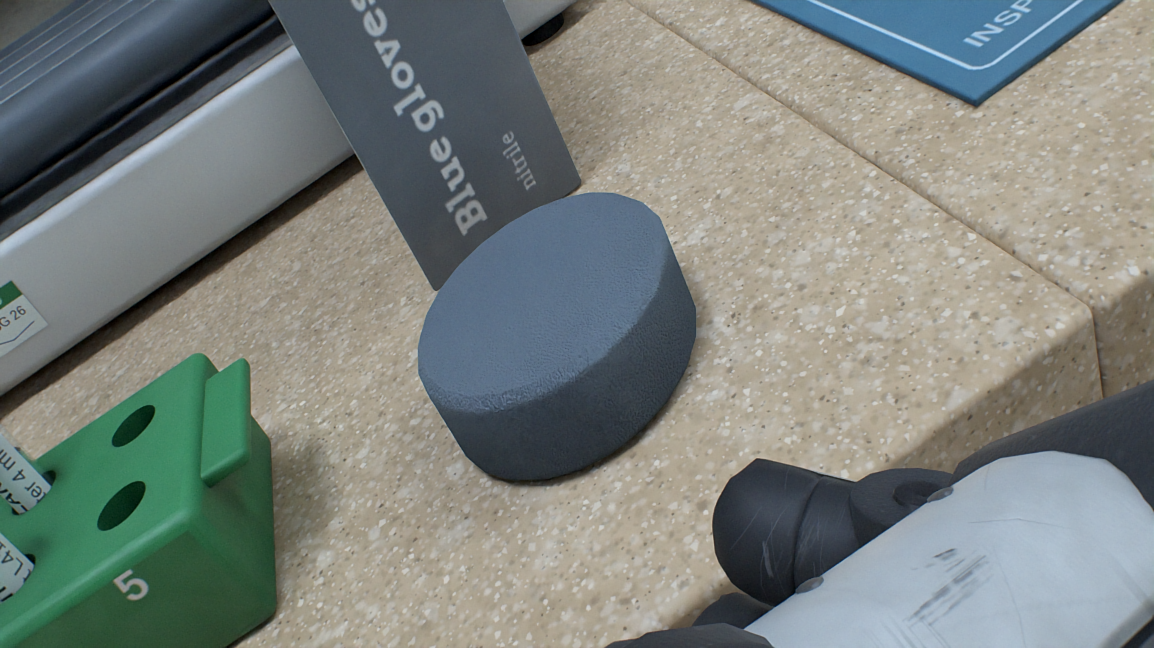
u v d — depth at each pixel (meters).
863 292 0.261
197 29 0.437
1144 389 0.076
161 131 0.439
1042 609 0.061
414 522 0.279
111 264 0.450
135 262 0.454
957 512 0.070
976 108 0.294
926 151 0.291
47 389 0.465
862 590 0.064
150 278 0.459
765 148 0.330
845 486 0.142
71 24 0.523
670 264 0.264
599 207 0.289
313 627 0.268
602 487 0.255
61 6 0.673
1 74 0.495
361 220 0.437
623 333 0.247
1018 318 0.232
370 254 0.409
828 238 0.283
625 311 0.249
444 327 0.282
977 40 0.313
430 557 0.266
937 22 0.330
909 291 0.254
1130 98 0.267
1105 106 0.269
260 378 0.378
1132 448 0.071
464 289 0.292
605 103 0.408
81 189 0.436
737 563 0.147
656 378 0.257
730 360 0.266
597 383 0.247
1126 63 0.277
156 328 0.457
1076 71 0.285
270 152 0.454
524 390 0.246
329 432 0.331
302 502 0.310
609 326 0.247
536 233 0.295
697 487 0.241
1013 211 0.257
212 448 0.276
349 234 0.432
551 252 0.284
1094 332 0.229
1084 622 0.061
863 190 0.291
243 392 0.292
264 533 0.293
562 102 0.427
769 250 0.292
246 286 0.444
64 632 0.257
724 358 0.268
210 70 0.468
